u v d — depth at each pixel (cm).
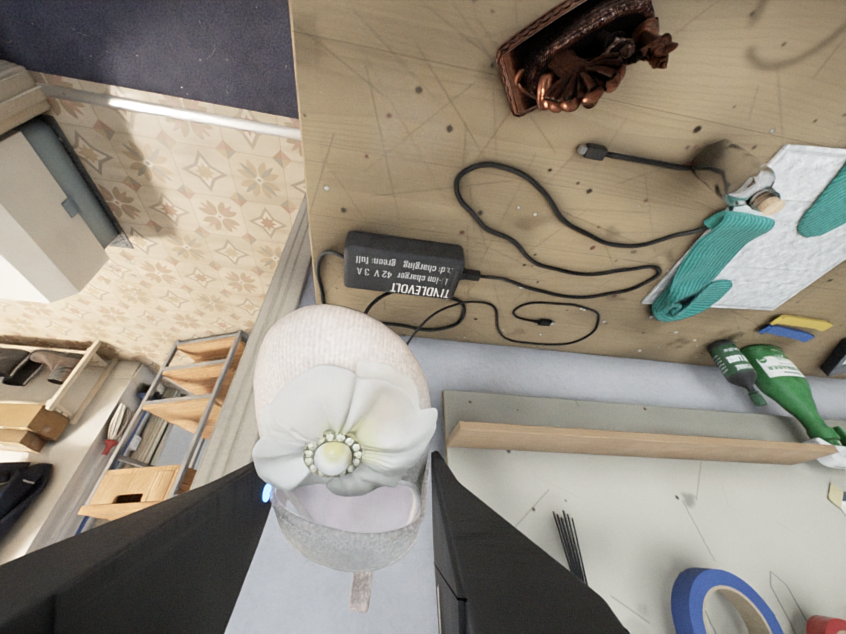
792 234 43.7
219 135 116.1
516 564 5.6
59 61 99.6
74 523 190.4
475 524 6.9
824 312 57.0
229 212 140.0
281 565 38.2
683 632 35.6
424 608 38.0
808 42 28.5
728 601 41.0
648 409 57.3
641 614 38.6
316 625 35.6
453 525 6.8
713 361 69.3
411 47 28.7
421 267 42.9
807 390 58.7
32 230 109.2
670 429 55.5
